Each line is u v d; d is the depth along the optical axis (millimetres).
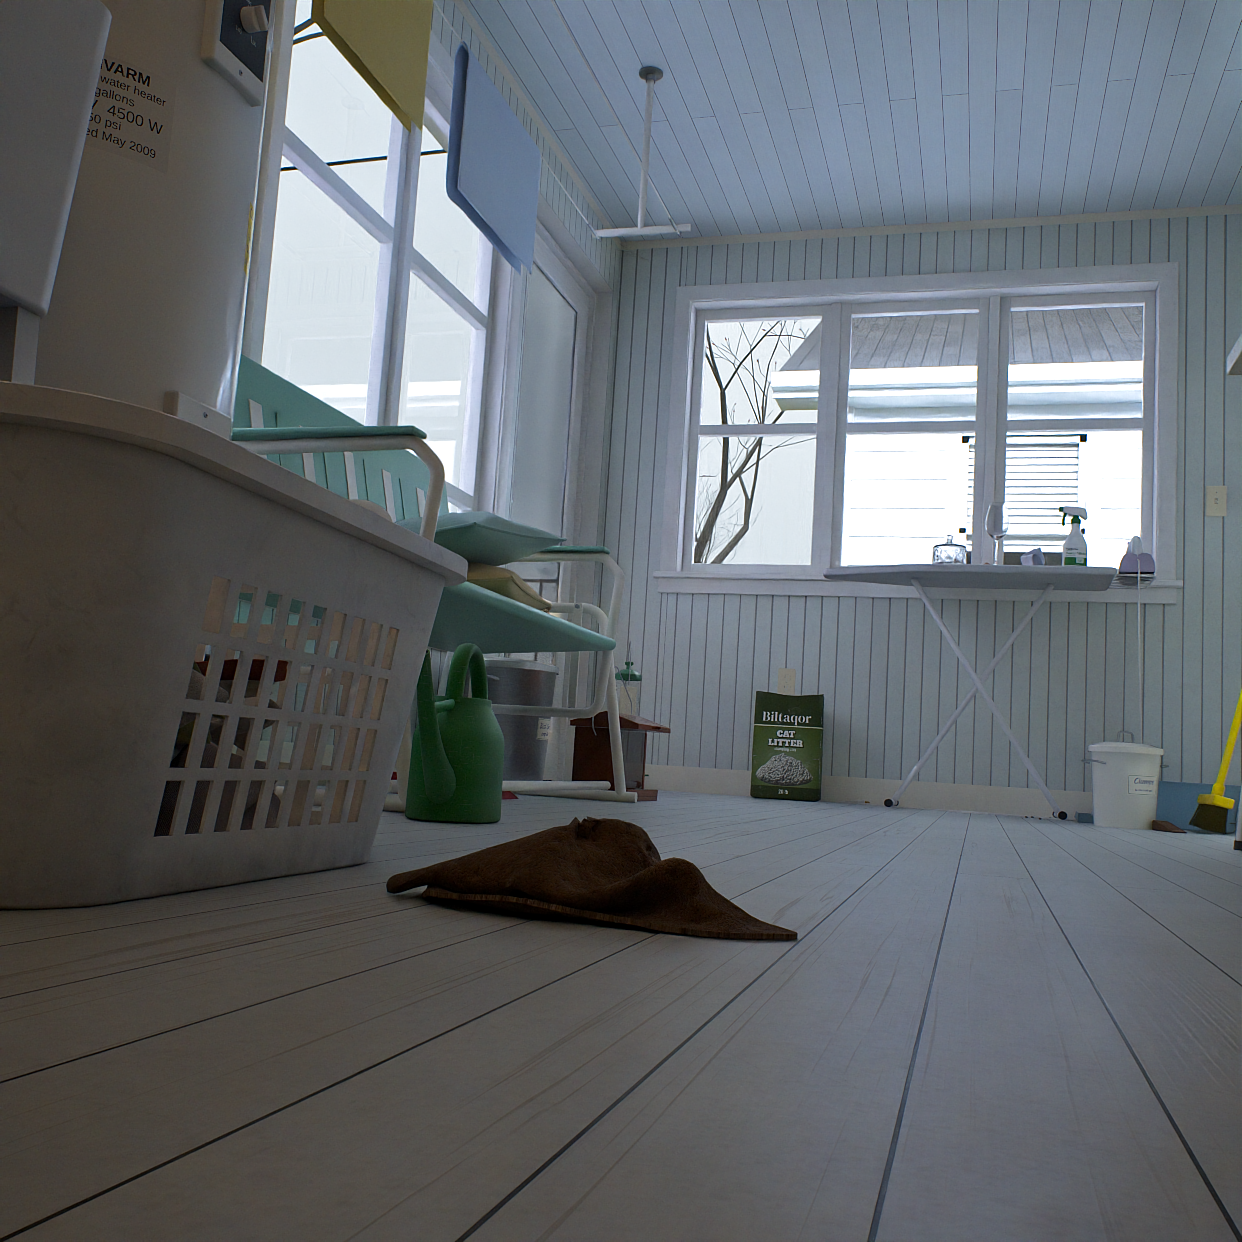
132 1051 402
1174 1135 380
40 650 675
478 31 3760
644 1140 341
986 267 4821
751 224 5014
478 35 3764
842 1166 329
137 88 1528
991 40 3673
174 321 1561
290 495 812
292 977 545
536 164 3312
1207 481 4501
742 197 4782
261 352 2797
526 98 4155
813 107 4104
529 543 2706
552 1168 313
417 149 3478
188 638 761
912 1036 502
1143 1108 410
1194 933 949
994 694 4614
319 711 1201
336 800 1171
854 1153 341
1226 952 843
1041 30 3610
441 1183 297
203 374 1610
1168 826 3592
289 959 589
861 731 4732
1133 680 4486
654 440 5113
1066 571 4211
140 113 1529
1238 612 4417
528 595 2729
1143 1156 356
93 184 1490
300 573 879
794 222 4971
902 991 607
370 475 2902
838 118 4163
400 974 568
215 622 1252
